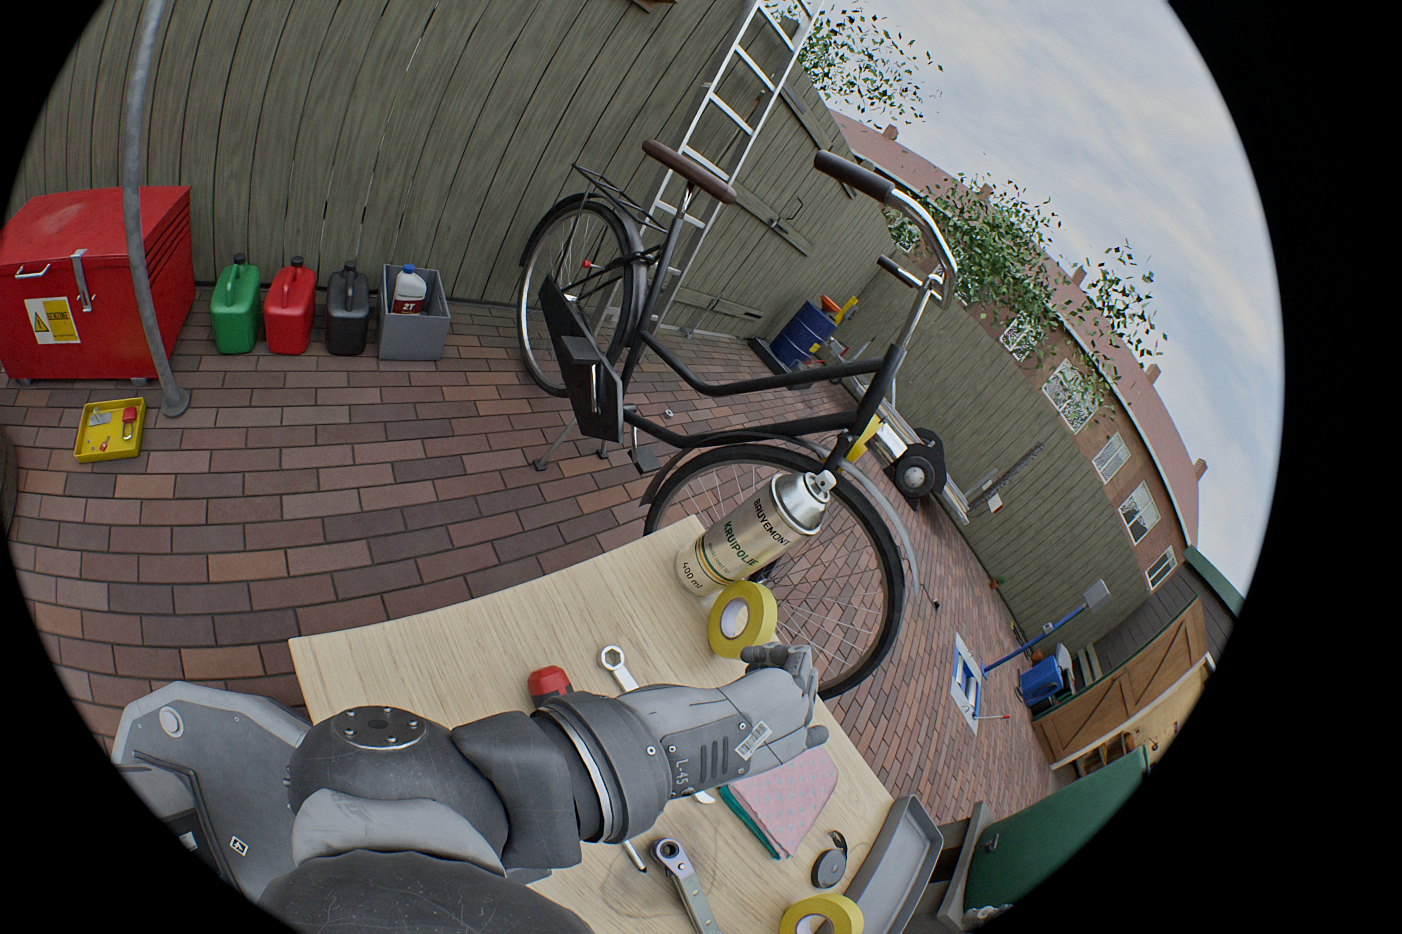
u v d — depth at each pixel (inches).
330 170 32.31
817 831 6.20
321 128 27.90
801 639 43.20
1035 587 88.82
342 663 6.03
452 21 27.31
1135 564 46.46
